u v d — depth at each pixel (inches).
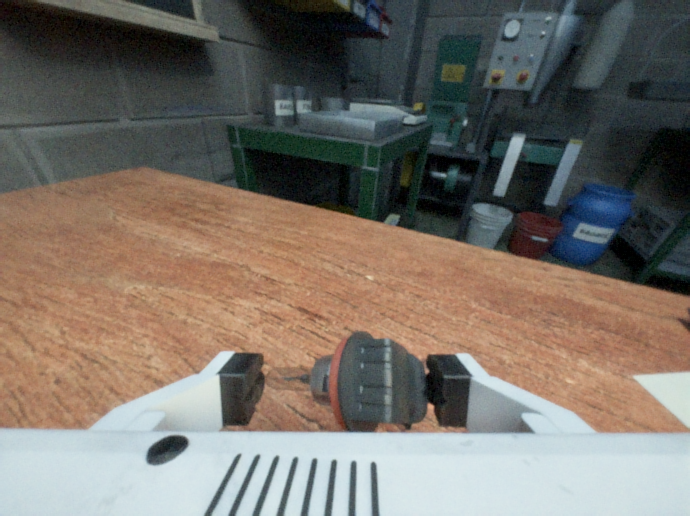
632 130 69.46
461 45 57.49
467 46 57.22
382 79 74.30
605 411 5.86
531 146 66.60
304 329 7.33
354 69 60.98
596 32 58.14
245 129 32.37
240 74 33.50
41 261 9.15
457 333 7.57
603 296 9.54
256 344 6.80
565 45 59.66
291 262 10.11
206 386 2.98
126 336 6.74
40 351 6.22
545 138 65.17
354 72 61.42
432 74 81.06
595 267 71.01
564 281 10.21
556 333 7.82
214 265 9.62
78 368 5.92
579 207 66.53
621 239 81.62
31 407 5.17
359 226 13.23
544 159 66.79
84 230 11.16
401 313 8.12
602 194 62.56
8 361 5.95
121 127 23.67
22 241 10.14
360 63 62.79
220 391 3.16
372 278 9.57
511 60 52.56
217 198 15.21
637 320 8.54
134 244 10.47
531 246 69.66
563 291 9.64
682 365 7.09
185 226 12.04
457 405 3.20
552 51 60.61
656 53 61.60
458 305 8.61
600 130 71.84
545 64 62.65
